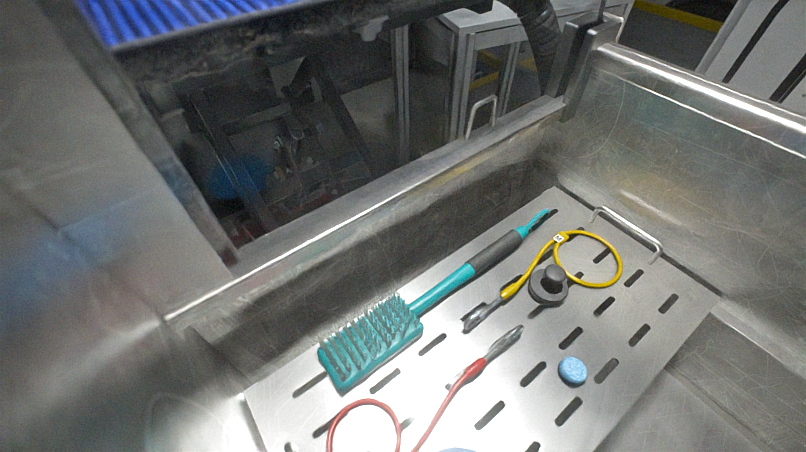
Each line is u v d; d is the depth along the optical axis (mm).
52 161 174
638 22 2787
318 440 340
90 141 179
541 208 533
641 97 406
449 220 523
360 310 523
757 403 464
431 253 553
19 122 158
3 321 123
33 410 114
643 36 2618
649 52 2448
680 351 524
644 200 460
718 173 379
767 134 327
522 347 396
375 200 352
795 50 1078
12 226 157
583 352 392
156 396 197
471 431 343
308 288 411
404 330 374
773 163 339
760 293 401
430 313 424
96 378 154
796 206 340
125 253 225
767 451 481
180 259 252
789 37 1075
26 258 154
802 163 322
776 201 350
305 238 321
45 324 142
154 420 181
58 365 136
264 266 303
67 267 182
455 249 600
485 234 502
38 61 151
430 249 542
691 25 2736
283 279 374
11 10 138
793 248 357
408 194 365
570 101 455
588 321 416
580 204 538
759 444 486
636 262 469
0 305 125
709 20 2648
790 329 393
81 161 181
